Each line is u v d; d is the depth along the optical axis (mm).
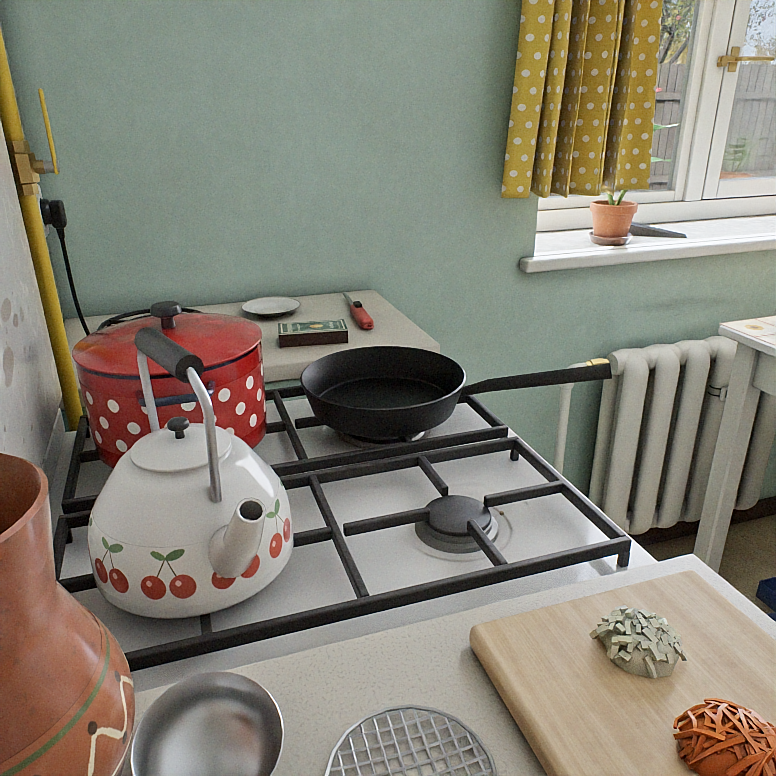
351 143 1294
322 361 901
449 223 1420
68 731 298
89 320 1231
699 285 1698
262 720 408
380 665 473
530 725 406
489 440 842
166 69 1149
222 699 416
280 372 1024
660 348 1604
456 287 1483
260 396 758
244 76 1191
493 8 1283
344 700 446
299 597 580
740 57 1739
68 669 307
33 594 289
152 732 391
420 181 1366
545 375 797
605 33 1246
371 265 1401
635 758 383
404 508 704
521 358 1610
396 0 1223
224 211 1267
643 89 1357
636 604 499
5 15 1052
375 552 636
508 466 782
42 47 1083
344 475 725
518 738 418
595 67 1277
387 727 421
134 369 658
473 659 477
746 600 530
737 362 1518
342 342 1093
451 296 1487
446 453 757
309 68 1220
